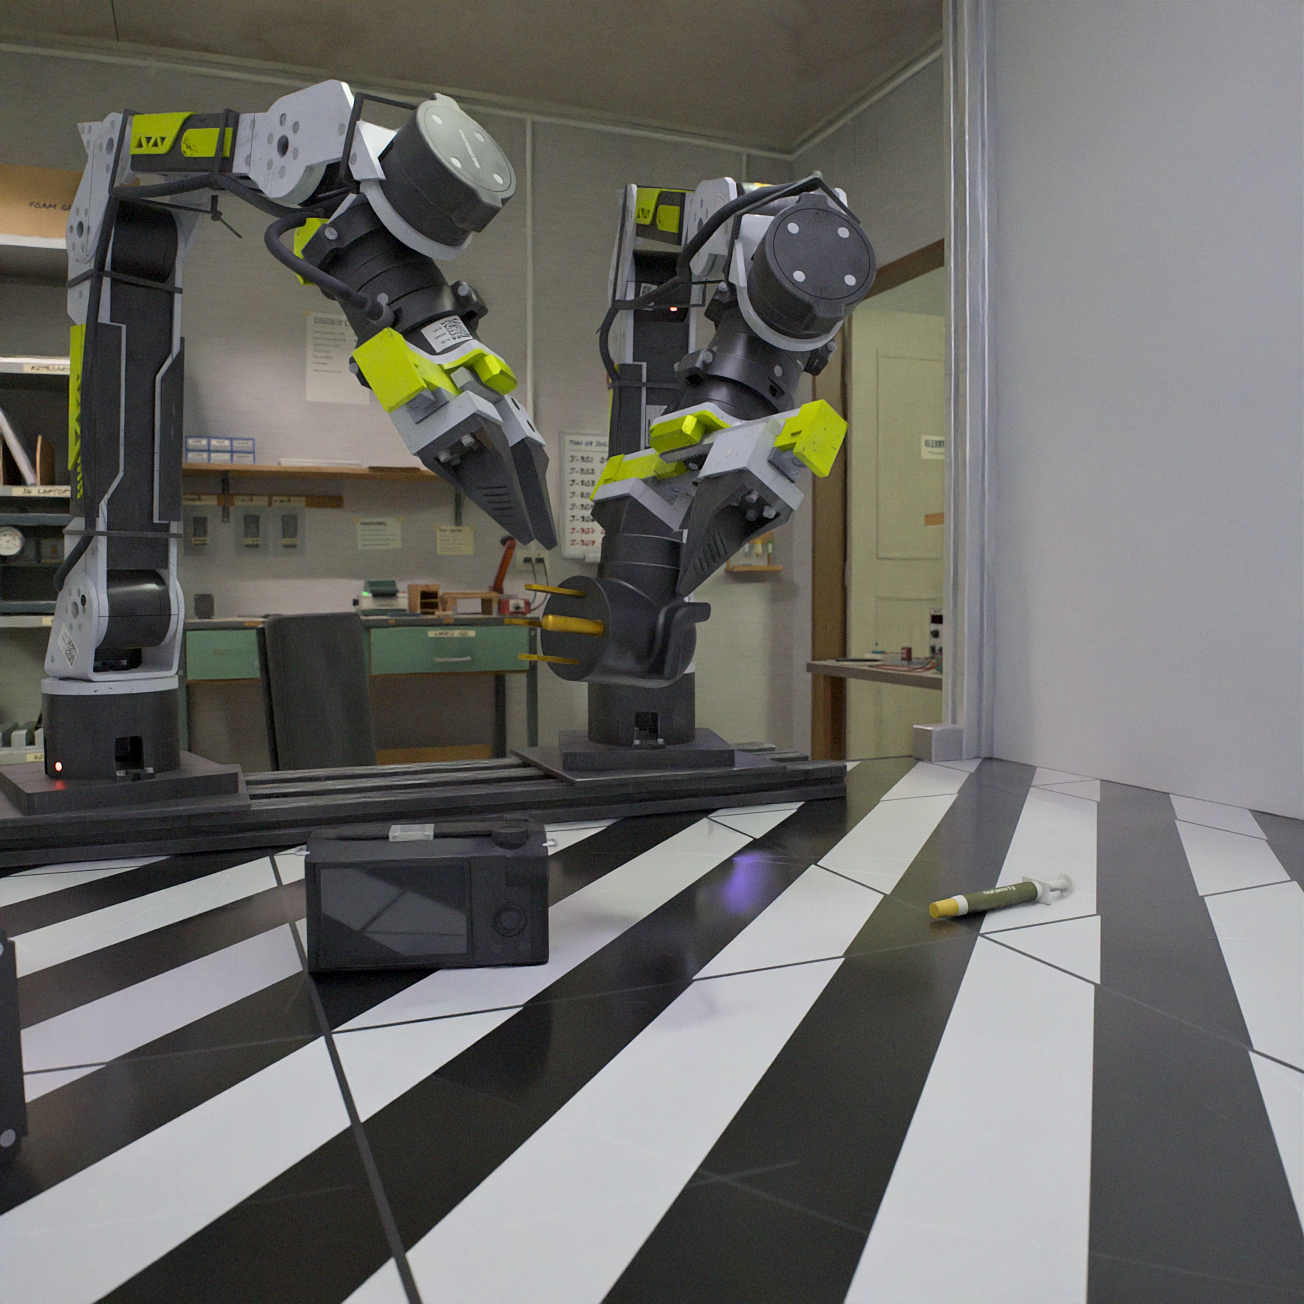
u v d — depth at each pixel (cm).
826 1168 34.2
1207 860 72.7
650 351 88.6
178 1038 44.3
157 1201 32.1
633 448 89.1
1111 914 60.9
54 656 78.6
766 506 55.8
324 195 54.5
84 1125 36.7
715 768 90.1
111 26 328.1
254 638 320.4
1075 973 51.6
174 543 79.0
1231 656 90.5
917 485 431.2
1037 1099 38.7
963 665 116.7
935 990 49.7
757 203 58.8
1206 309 91.5
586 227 400.1
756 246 60.5
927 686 256.1
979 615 117.9
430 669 340.1
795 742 441.0
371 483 376.6
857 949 55.6
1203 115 90.8
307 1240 30.3
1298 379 83.9
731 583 429.2
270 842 77.8
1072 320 105.9
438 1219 31.4
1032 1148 35.2
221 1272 28.7
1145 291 97.5
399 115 373.2
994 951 55.0
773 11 327.1
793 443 54.7
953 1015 46.7
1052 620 109.8
